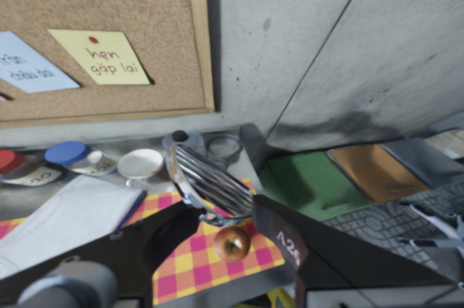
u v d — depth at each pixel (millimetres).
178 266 254
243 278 252
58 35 162
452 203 1208
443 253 964
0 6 136
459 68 395
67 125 298
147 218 71
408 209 1142
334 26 227
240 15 187
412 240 937
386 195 601
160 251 64
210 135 430
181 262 258
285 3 186
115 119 292
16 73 187
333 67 300
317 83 335
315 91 360
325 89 361
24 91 210
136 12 159
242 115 390
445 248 985
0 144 308
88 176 341
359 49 273
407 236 1014
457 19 257
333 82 343
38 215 279
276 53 246
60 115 261
